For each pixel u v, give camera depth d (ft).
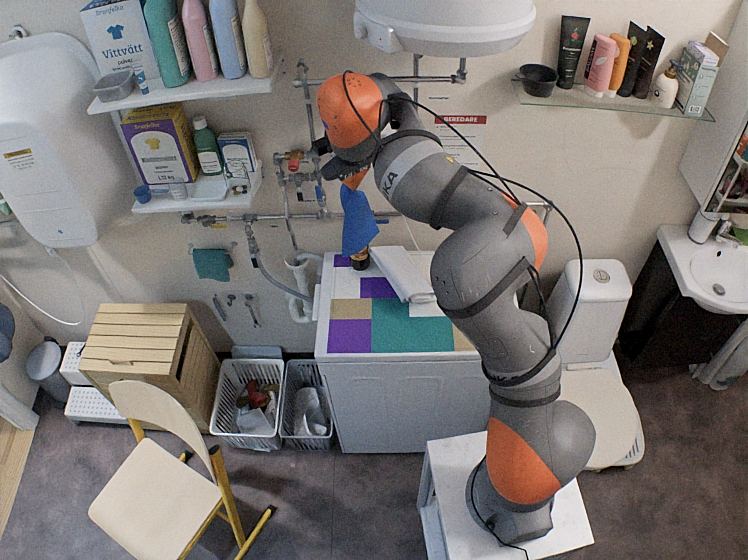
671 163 4.712
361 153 3.303
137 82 3.712
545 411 2.697
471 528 3.790
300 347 7.522
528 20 2.735
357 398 5.318
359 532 6.074
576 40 3.628
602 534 5.818
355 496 6.399
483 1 2.477
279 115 4.409
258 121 4.453
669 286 5.327
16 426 6.716
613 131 4.460
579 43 3.649
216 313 6.851
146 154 4.322
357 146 3.188
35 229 4.370
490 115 4.400
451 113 4.396
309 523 6.159
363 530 6.091
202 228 5.541
